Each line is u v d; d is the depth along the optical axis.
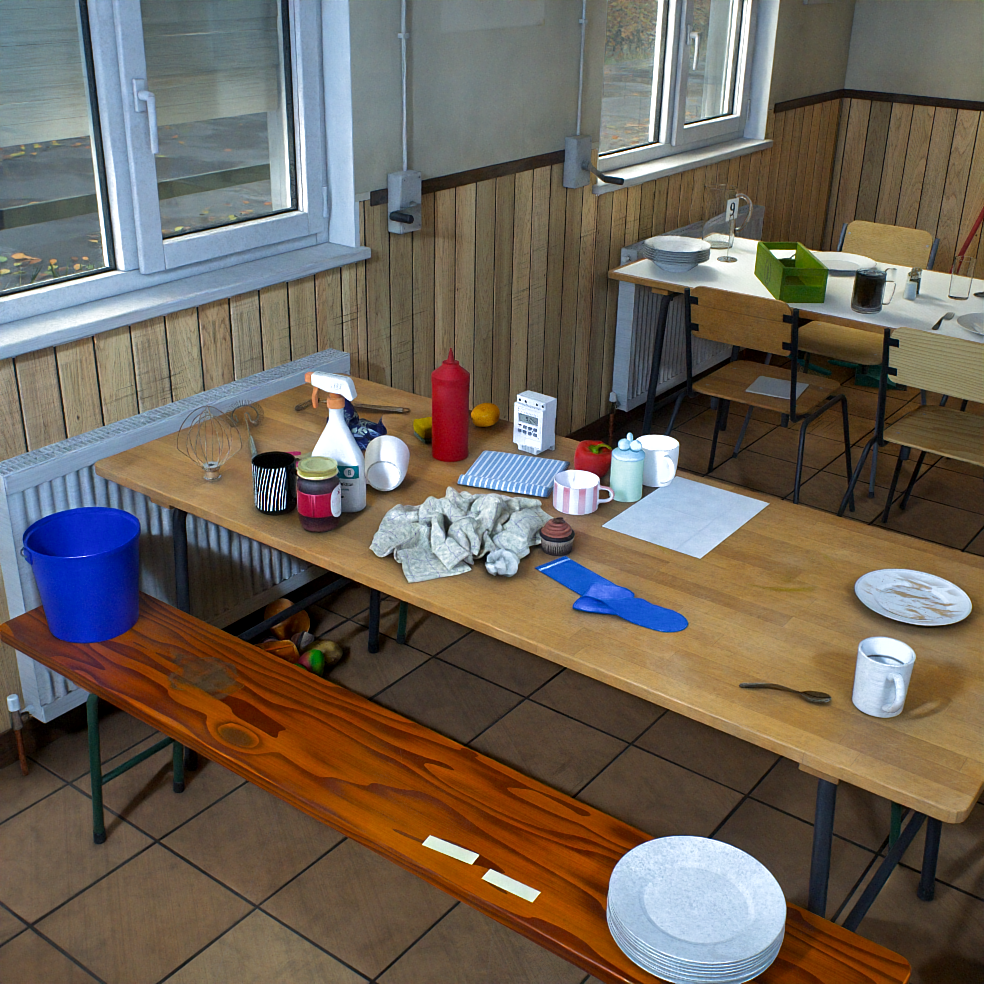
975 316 3.578
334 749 2.128
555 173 3.931
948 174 5.464
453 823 1.959
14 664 2.736
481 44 3.460
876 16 5.430
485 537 2.202
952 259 5.575
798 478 3.672
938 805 1.594
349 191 3.213
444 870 1.862
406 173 3.284
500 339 3.931
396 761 2.101
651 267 4.086
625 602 2.031
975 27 5.201
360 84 3.118
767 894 1.747
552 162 3.889
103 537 2.530
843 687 1.838
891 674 1.726
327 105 3.162
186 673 2.332
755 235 5.039
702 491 2.465
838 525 2.339
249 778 2.081
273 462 2.351
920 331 3.232
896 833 2.539
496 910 1.795
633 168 4.423
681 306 4.674
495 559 2.117
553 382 4.265
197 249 2.931
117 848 2.552
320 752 2.120
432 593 2.070
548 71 3.750
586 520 2.336
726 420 4.734
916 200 5.586
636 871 1.787
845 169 5.738
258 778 2.064
